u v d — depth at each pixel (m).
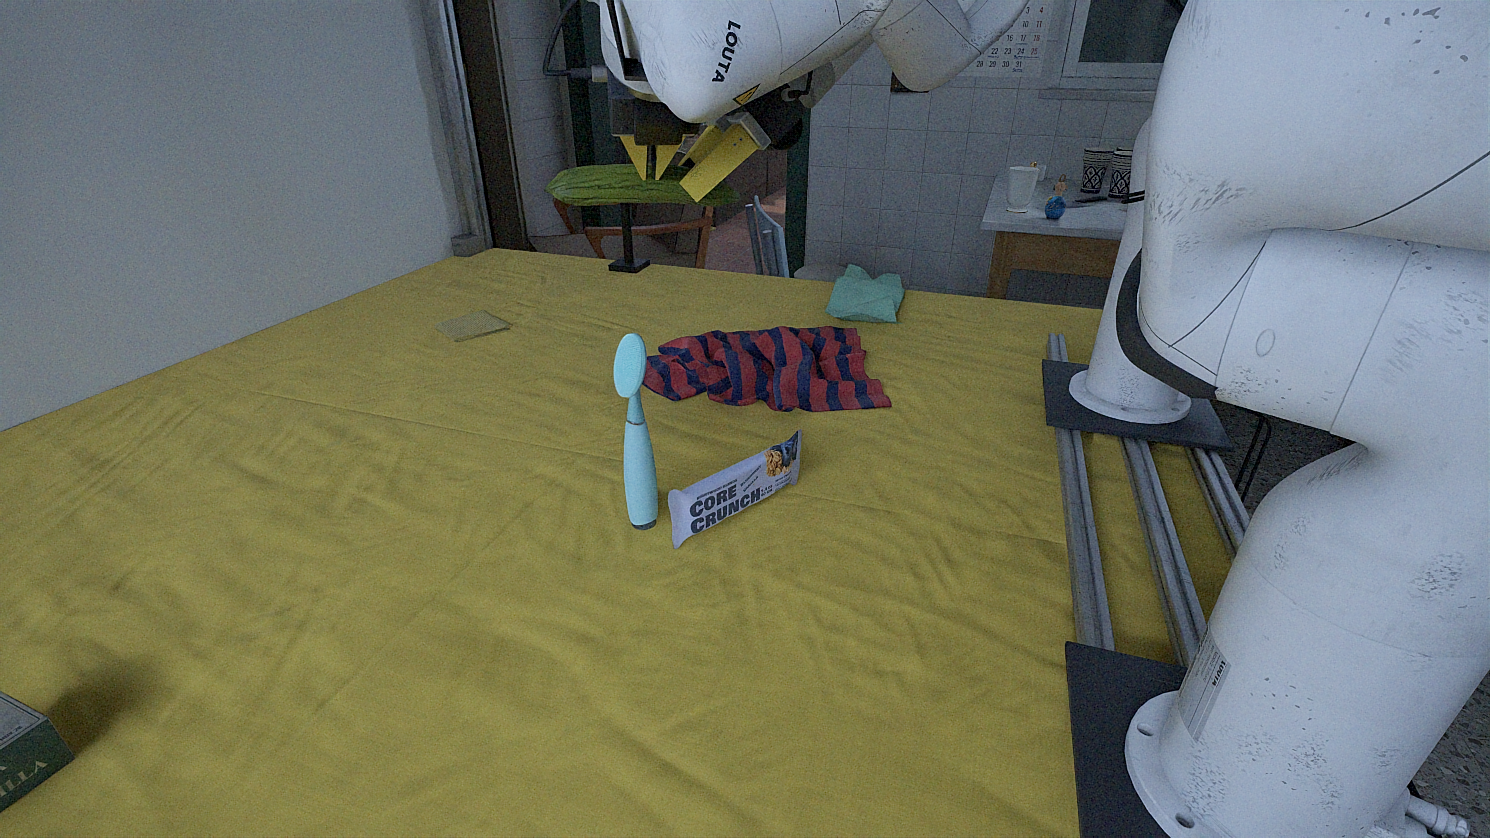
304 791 0.420
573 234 3.097
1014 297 2.838
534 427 0.810
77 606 0.554
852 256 2.987
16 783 0.411
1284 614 0.309
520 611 0.551
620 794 0.419
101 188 0.851
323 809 0.410
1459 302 0.237
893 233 2.887
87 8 0.812
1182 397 0.790
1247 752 0.338
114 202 0.866
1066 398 0.820
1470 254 0.239
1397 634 0.279
